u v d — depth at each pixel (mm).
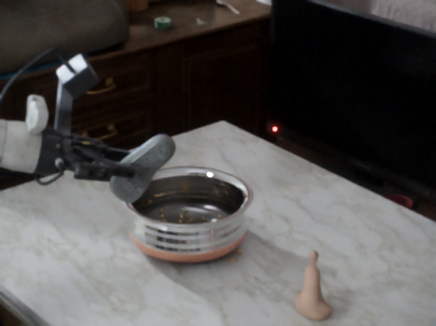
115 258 1981
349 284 1906
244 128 3078
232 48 2935
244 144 2476
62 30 2507
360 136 2734
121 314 1806
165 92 2817
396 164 2667
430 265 1972
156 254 1941
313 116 2845
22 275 1920
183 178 2107
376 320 1799
